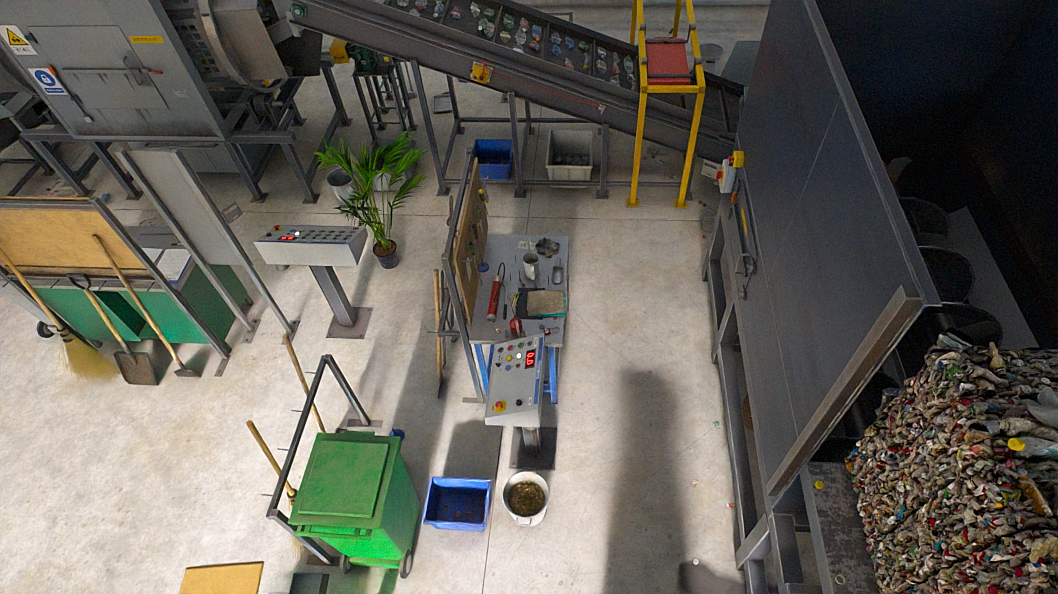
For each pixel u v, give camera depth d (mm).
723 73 5688
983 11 3312
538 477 3858
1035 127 3233
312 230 4330
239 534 4000
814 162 2617
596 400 4484
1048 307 3101
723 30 7590
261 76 5077
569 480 4119
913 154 4073
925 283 1774
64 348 4595
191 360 4877
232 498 4153
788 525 3012
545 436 4315
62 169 5901
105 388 4752
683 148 5379
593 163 6138
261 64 4987
